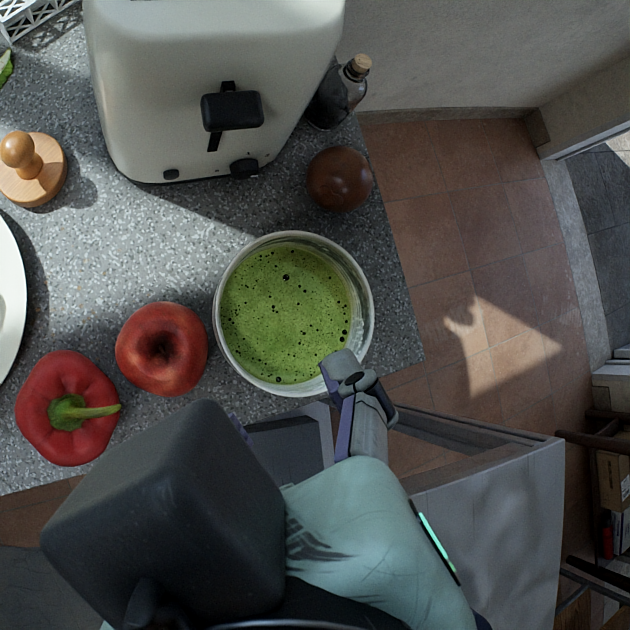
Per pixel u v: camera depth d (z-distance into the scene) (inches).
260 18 7.79
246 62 8.31
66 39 13.11
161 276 14.02
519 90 55.87
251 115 8.71
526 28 37.33
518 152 67.29
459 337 60.29
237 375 14.64
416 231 59.07
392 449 55.82
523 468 16.63
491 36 38.49
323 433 46.66
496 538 16.02
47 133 12.87
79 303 13.07
